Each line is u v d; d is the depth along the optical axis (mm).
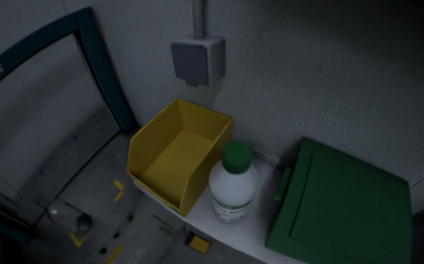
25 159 441
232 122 338
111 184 467
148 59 371
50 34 238
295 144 317
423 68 98
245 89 295
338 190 194
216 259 901
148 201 538
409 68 114
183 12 242
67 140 602
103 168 508
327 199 188
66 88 578
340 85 196
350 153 253
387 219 145
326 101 224
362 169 212
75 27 293
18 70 327
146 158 361
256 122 335
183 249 947
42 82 453
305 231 163
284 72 234
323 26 159
